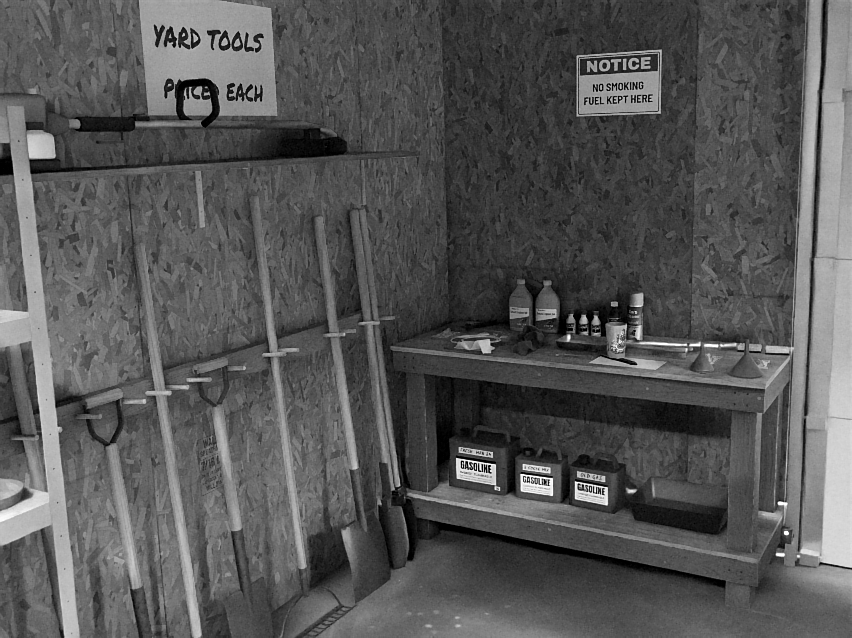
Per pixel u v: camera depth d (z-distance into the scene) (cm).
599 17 390.0
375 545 365.8
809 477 372.5
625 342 359.2
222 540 323.3
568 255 415.3
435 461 409.7
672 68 378.9
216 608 323.0
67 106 256.9
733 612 342.2
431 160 426.7
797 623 333.4
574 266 414.8
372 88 382.3
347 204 372.9
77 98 259.5
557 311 409.3
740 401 327.6
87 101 262.5
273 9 326.9
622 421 416.3
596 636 328.8
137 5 275.3
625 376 347.2
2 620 250.5
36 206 250.7
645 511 366.2
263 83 324.9
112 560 281.8
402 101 402.4
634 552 357.8
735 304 382.8
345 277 375.2
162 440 282.4
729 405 329.8
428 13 415.7
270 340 323.4
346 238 373.9
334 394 374.3
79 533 270.5
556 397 430.4
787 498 371.7
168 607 303.2
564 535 371.6
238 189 318.0
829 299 357.1
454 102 430.1
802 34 352.9
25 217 191.7
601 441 423.0
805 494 374.4
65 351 261.9
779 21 356.1
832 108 345.2
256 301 329.9
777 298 374.1
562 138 407.3
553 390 430.5
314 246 356.4
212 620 321.7
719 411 393.8
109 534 280.1
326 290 350.9
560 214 413.8
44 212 253.0
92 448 272.4
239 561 304.3
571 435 430.0
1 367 245.0
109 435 277.5
